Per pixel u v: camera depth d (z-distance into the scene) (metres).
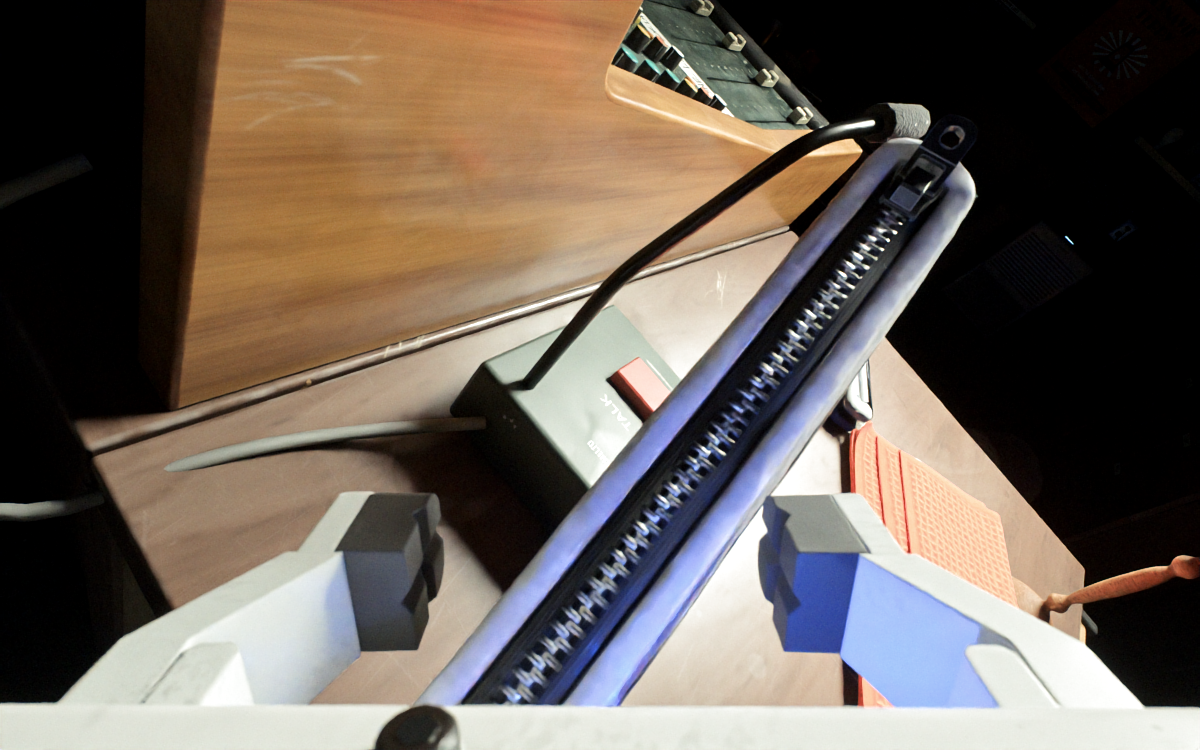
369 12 0.144
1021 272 3.049
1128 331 3.161
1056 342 3.368
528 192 0.260
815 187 0.594
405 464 0.272
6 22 0.233
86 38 0.185
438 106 0.184
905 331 2.762
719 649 0.307
